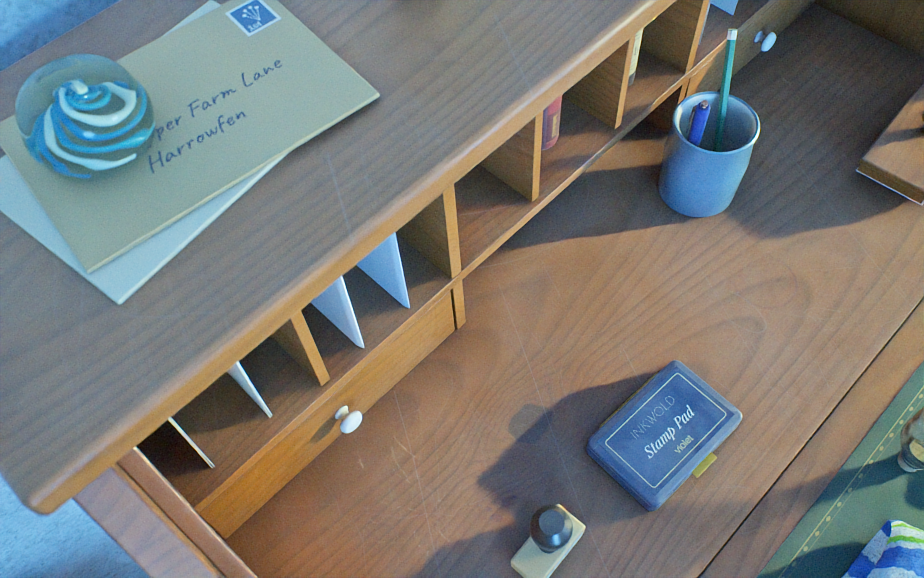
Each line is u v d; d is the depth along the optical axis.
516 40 0.433
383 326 0.577
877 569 0.519
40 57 0.445
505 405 0.625
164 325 0.351
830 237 0.691
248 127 0.403
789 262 0.680
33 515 0.741
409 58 0.430
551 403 0.624
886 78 0.783
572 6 0.445
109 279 0.362
